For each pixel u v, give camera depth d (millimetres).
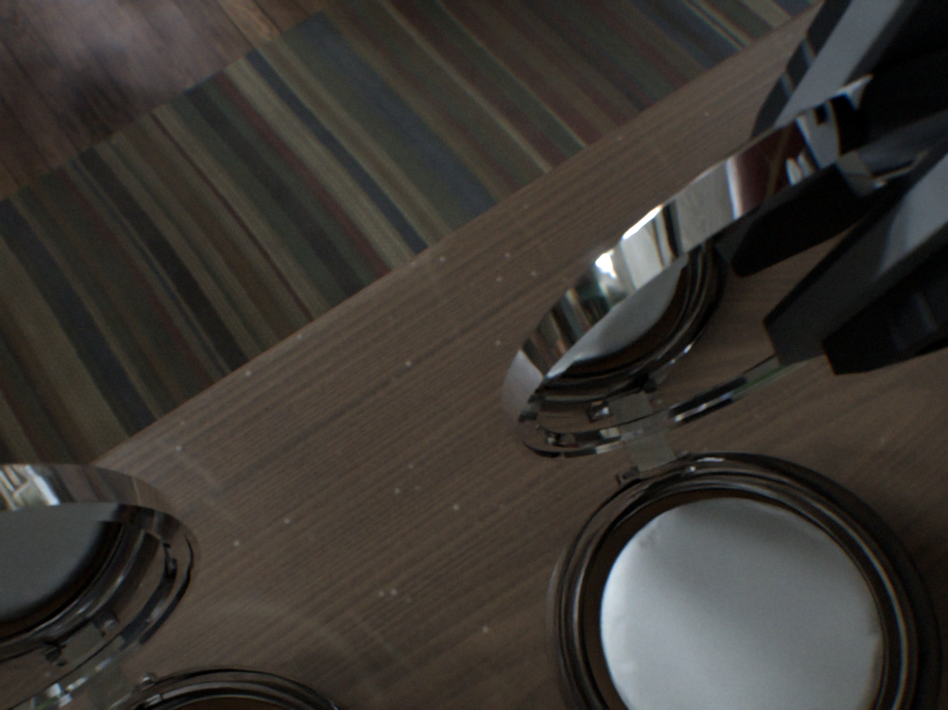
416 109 1078
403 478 136
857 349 71
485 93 1079
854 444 134
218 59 1124
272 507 136
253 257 1026
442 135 1064
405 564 132
